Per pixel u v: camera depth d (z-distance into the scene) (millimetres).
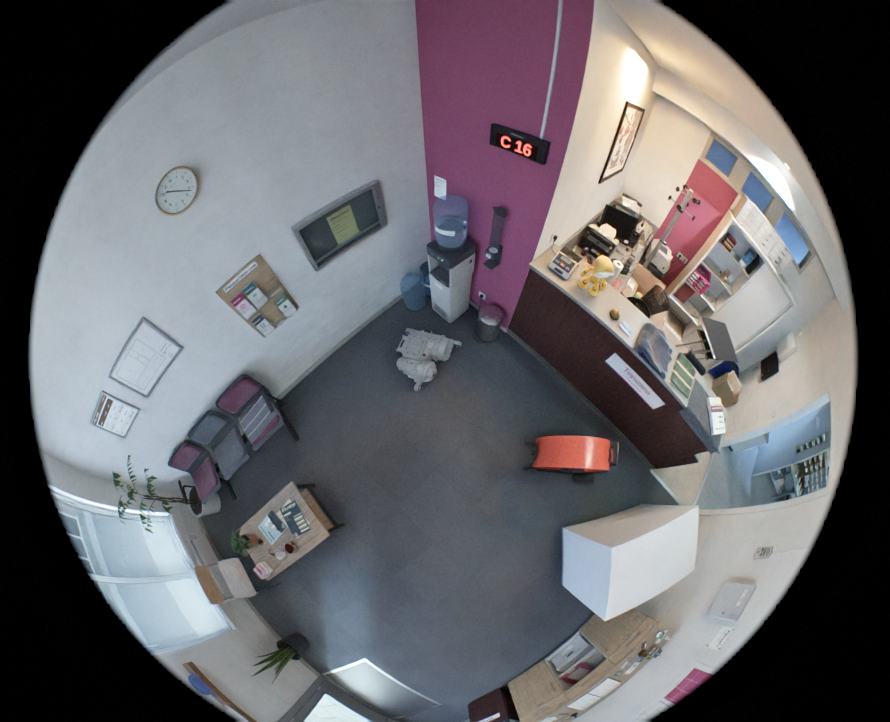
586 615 1419
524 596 1627
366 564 1807
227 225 1037
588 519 1916
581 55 441
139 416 1004
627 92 777
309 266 1766
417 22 613
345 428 2371
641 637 667
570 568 1506
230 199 942
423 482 2156
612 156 1397
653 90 866
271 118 756
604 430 2283
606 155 1341
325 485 2128
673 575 859
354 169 1430
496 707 694
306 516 1634
